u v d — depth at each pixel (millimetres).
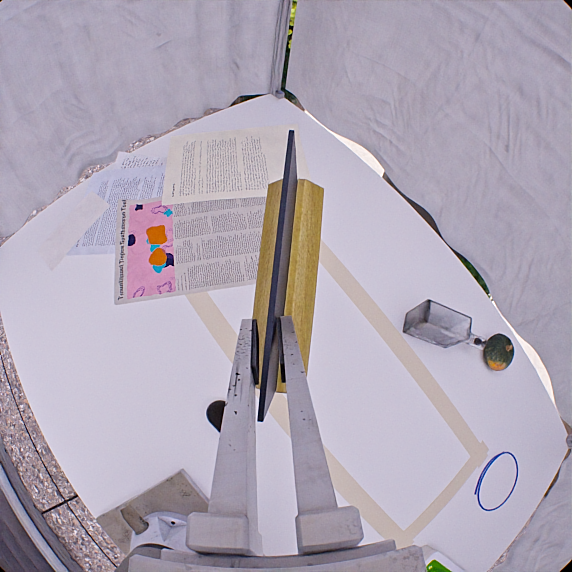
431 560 286
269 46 548
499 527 333
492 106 321
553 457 392
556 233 336
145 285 460
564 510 263
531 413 434
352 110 566
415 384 444
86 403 376
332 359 449
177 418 390
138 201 516
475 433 416
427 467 390
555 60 177
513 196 374
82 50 300
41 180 446
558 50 162
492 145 368
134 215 505
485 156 392
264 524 340
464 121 378
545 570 169
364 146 632
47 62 276
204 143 592
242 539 54
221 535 55
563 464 376
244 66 591
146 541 238
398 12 320
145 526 268
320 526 57
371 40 399
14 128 316
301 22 495
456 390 445
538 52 193
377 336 470
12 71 226
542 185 319
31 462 802
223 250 498
